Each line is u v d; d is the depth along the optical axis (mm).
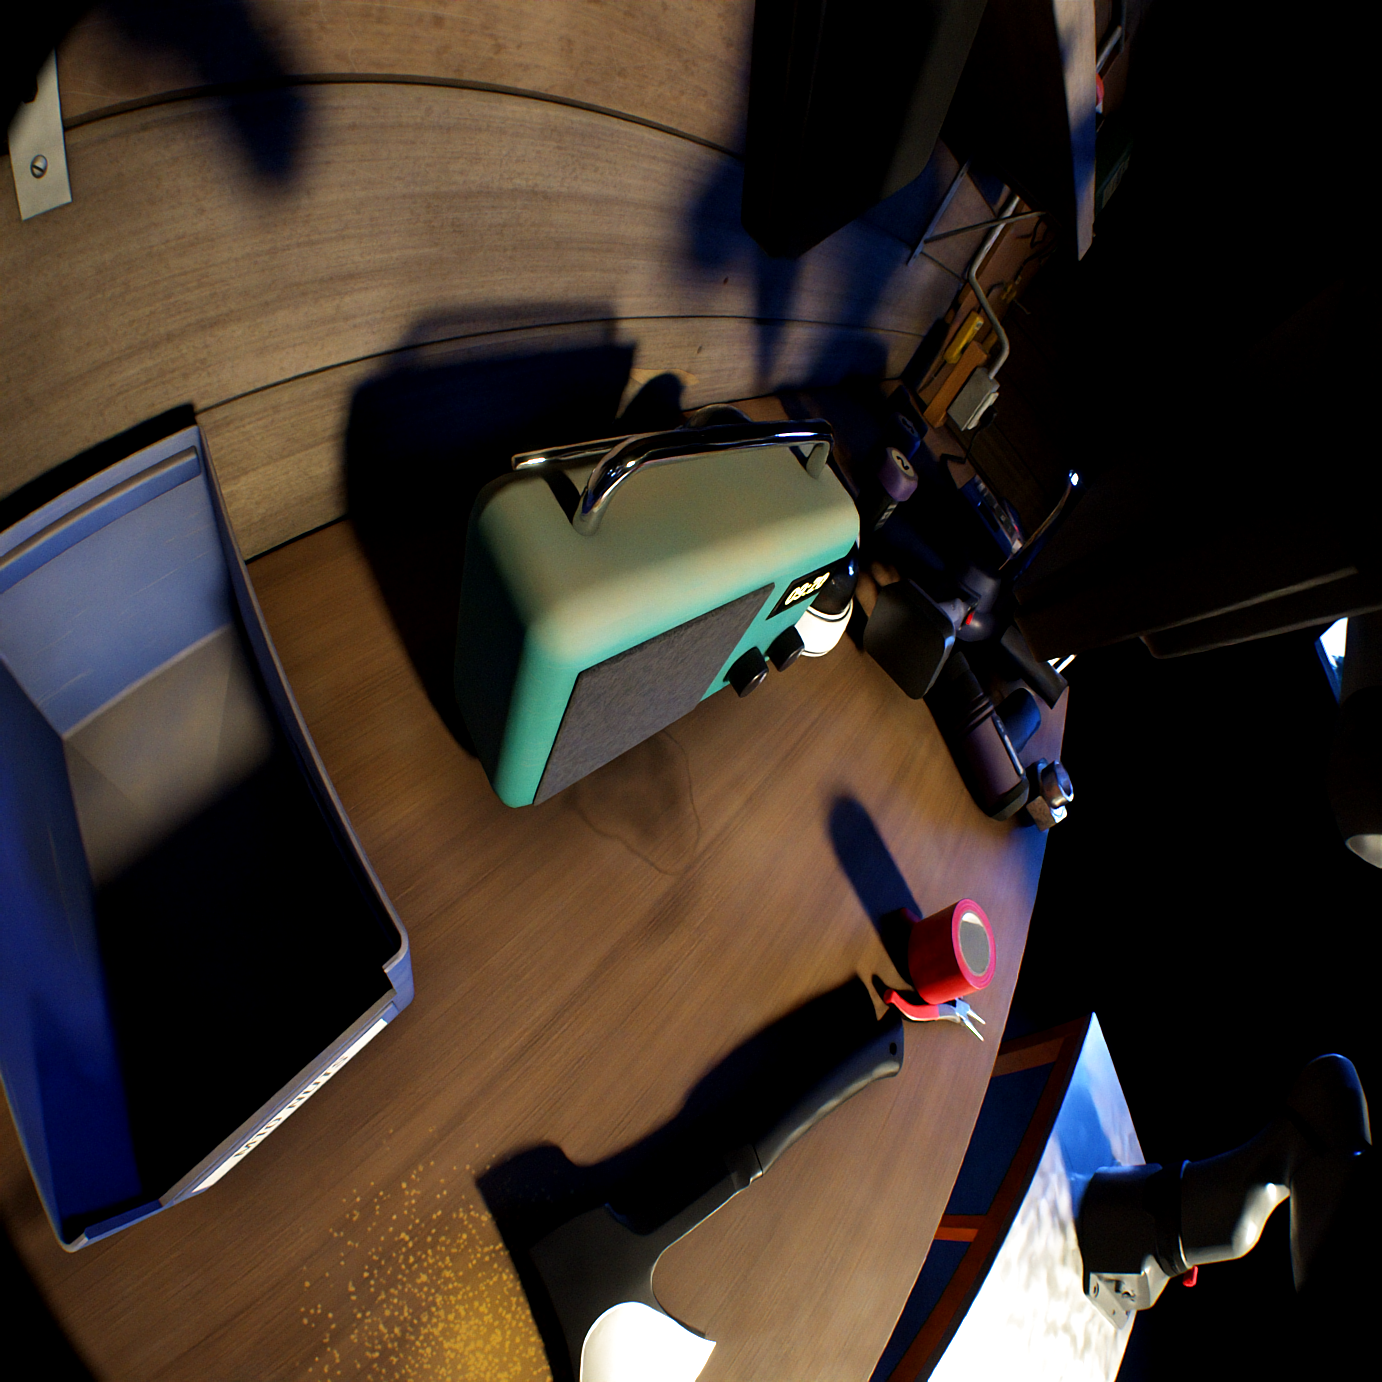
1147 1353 1042
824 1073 290
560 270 342
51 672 163
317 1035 205
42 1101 74
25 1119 63
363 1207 182
